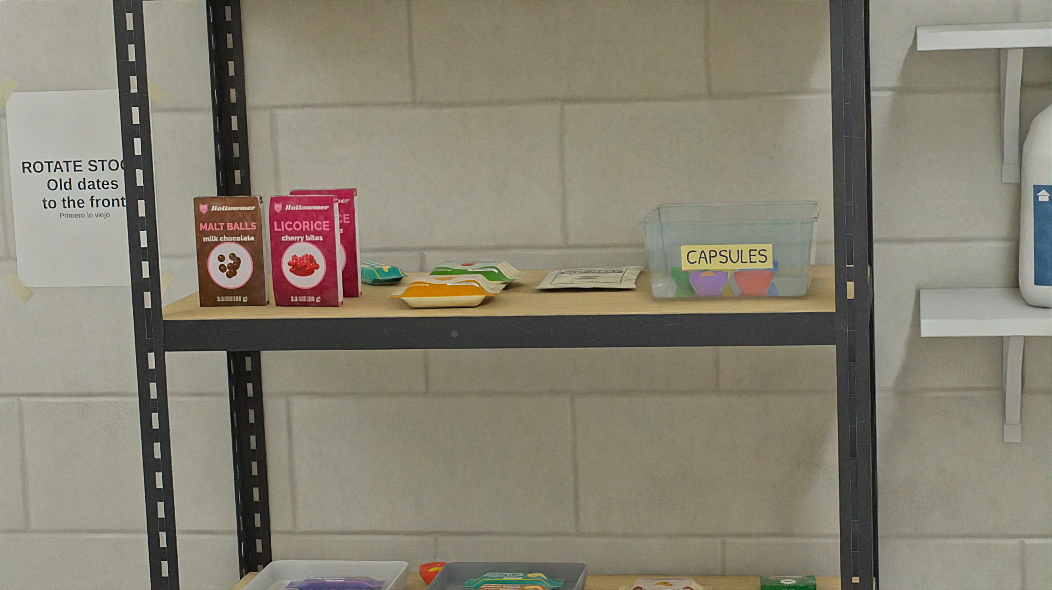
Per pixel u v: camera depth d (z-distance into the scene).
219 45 3.089
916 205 2.962
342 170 3.091
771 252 2.679
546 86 3.024
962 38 2.663
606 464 3.088
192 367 3.172
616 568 3.108
